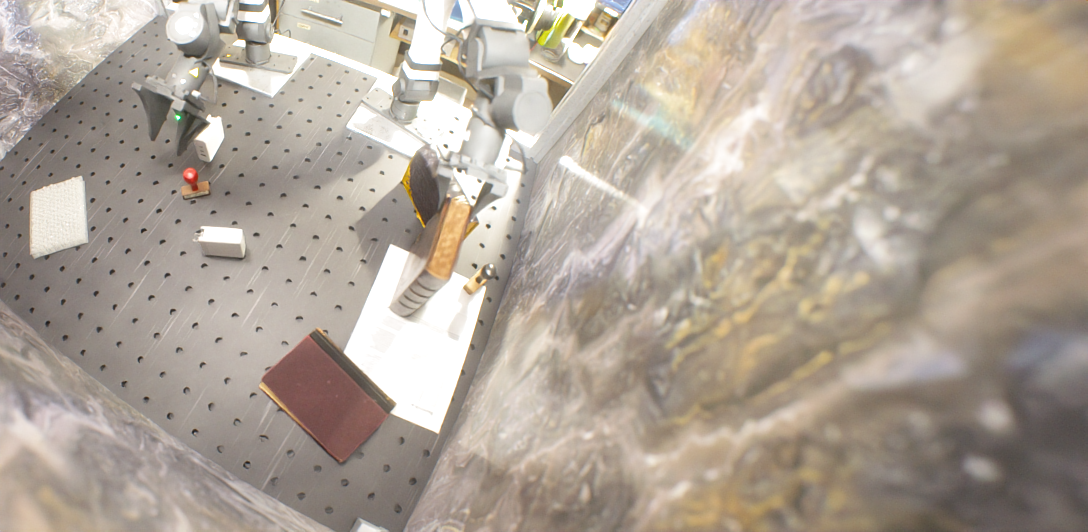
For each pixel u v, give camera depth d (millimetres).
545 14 920
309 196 799
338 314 695
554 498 283
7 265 740
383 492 565
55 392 414
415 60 695
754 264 185
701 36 316
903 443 71
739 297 189
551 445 334
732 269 204
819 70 157
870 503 73
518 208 786
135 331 684
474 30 439
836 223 130
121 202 799
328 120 886
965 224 69
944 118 81
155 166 837
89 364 657
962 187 71
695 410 189
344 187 807
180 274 730
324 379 620
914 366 76
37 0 725
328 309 699
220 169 830
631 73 487
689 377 208
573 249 497
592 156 548
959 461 52
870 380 91
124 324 689
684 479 170
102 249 753
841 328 112
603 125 542
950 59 79
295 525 464
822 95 153
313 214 781
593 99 621
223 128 879
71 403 417
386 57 1687
